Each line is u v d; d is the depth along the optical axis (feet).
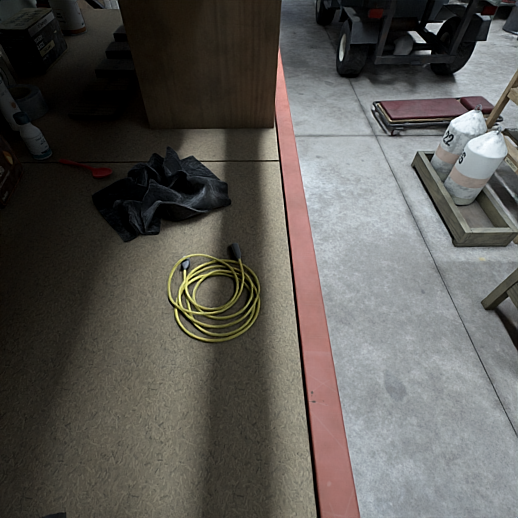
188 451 1.200
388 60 9.664
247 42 2.164
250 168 2.304
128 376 1.376
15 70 3.327
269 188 2.162
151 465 1.173
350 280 5.566
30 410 1.293
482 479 3.780
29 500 1.113
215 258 1.744
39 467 1.172
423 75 10.864
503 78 10.638
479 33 9.407
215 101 2.472
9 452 1.202
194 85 2.379
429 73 10.960
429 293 5.392
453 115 8.381
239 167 2.312
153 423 1.260
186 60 2.248
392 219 6.508
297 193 2.118
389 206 6.753
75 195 2.128
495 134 5.609
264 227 1.932
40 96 2.759
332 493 1.114
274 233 1.901
